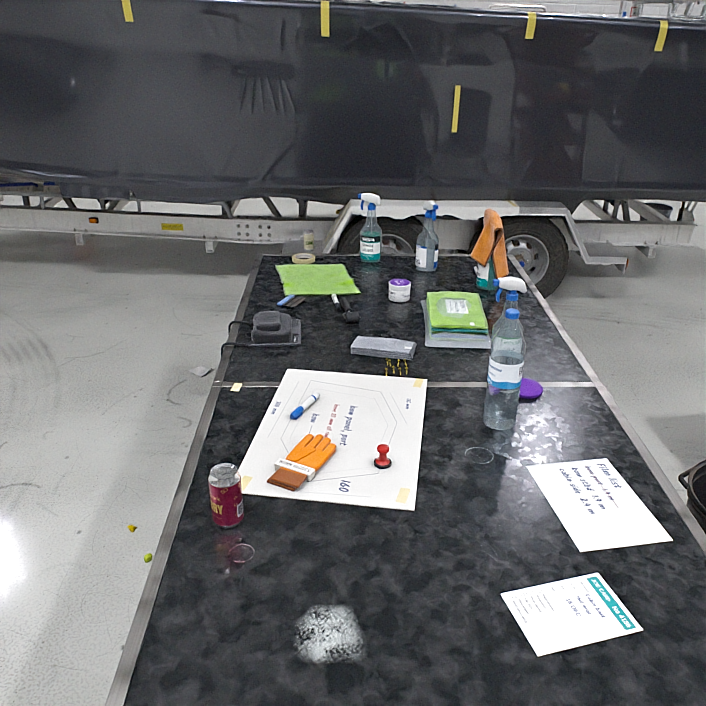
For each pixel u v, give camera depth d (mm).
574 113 4022
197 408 3457
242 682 1110
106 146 4114
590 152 4151
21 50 3814
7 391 3590
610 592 1288
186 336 4213
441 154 4145
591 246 4589
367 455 1684
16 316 4471
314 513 1493
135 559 2500
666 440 3224
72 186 4253
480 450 1711
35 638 2170
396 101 3969
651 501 1533
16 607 2283
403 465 1648
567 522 1469
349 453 1691
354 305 2541
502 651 1169
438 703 1078
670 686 1102
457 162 4173
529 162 4178
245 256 5577
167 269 5291
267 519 1474
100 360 3918
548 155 4157
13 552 2519
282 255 3049
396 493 1552
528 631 1206
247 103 3966
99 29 3729
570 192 4295
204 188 4230
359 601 1269
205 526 1451
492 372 1737
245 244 5861
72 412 3410
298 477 1575
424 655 1161
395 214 4253
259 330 2230
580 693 1093
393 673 1129
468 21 3701
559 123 4053
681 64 3873
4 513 2716
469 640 1190
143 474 2962
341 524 1462
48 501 2788
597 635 1197
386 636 1197
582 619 1229
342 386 1991
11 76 3905
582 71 3892
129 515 2719
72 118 4028
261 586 1301
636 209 5527
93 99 3959
